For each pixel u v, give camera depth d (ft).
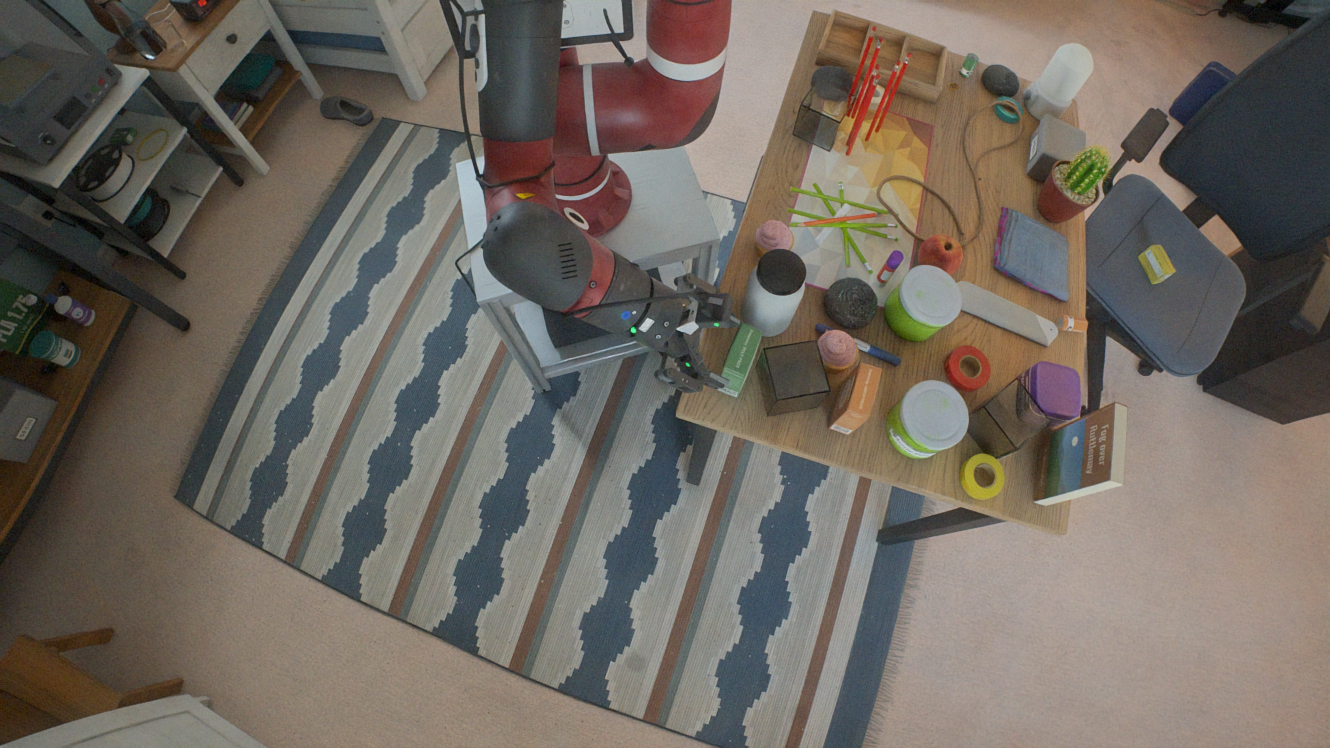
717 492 5.055
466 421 5.268
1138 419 5.262
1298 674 4.315
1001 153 3.325
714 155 6.305
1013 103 3.409
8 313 4.502
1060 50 3.022
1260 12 7.544
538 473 5.108
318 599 4.711
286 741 4.251
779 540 4.911
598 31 2.477
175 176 5.845
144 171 4.954
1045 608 4.667
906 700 4.446
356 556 4.837
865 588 4.764
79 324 4.898
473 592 4.755
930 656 4.567
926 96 3.422
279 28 5.609
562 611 4.712
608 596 4.756
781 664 4.561
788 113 3.396
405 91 6.730
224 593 4.687
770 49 6.918
